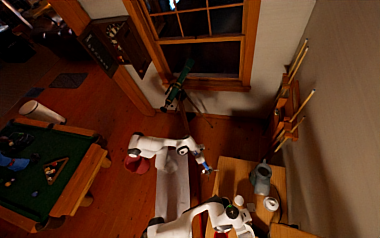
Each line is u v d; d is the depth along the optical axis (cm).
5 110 459.9
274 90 198.9
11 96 494.8
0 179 220.8
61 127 249.6
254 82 196.5
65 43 442.8
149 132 306.8
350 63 68.5
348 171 62.0
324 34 96.0
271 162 203.4
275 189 132.9
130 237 219.5
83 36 166.1
